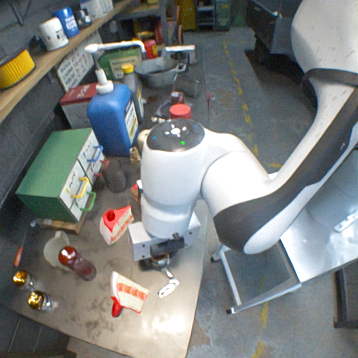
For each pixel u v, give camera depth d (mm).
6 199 709
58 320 533
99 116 626
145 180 272
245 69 2310
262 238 196
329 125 122
